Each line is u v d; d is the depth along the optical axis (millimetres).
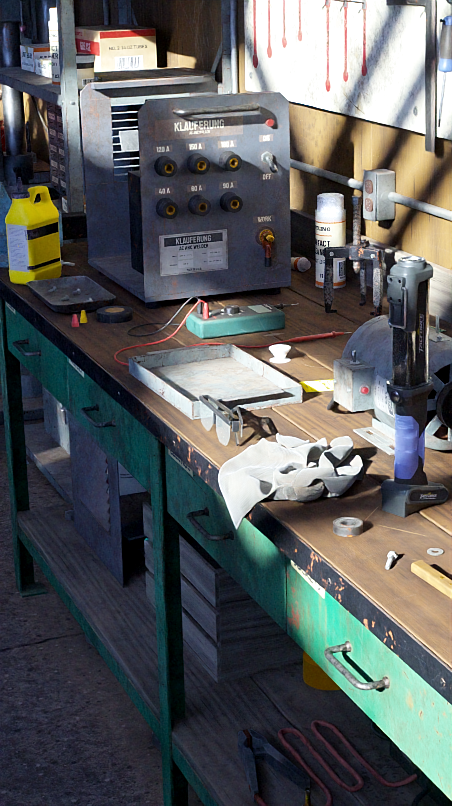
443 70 2819
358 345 2368
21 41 5812
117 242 3519
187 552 3094
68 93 3790
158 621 2820
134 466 2861
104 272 3400
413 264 1960
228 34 3902
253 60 3763
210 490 2471
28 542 3825
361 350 2354
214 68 4065
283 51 3588
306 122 3575
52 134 4553
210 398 2438
